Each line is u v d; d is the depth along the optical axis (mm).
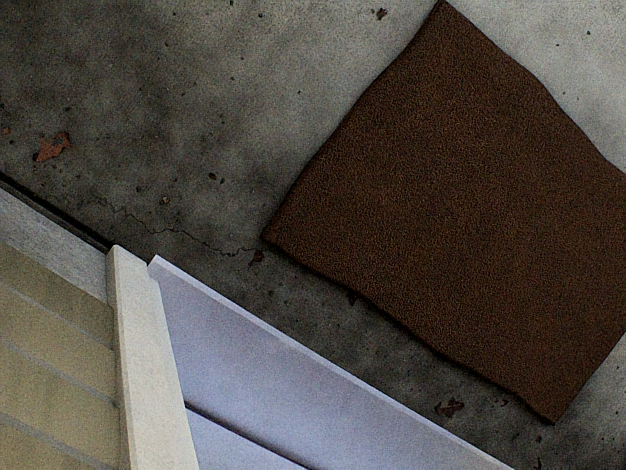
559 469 1454
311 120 1058
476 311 1244
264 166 1060
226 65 997
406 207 1140
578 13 1125
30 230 904
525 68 1118
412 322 1208
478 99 1116
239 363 1149
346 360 1207
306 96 1044
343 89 1056
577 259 1272
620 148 1233
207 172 1038
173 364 832
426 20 1050
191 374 1132
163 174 1021
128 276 942
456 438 1335
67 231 1003
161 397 694
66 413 575
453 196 1158
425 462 1331
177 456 611
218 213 1063
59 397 588
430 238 1169
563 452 1439
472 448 1355
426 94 1087
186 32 967
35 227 927
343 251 1130
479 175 1160
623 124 1219
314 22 1012
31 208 978
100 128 975
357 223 1125
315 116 1057
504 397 1337
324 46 1028
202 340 1118
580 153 1199
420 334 1220
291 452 1235
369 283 1160
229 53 993
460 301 1228
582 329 1333
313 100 1049
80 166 983
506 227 1206
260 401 1183
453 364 1275
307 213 1091
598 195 1241
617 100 1200
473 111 1120
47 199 984
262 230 1090
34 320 676
